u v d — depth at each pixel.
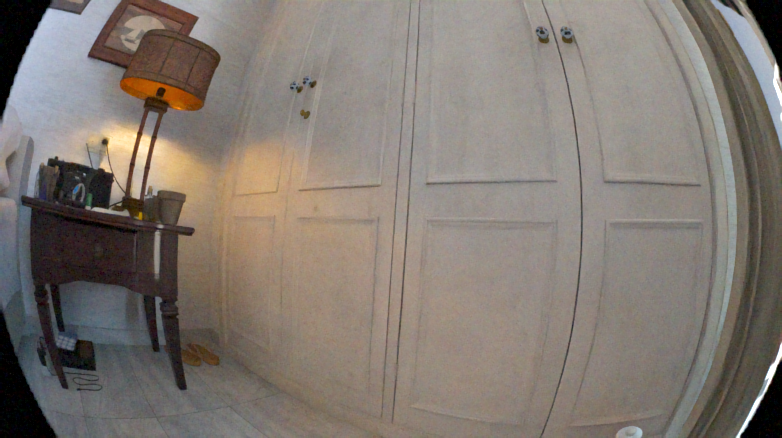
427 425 0.646
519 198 0.631
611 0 0.502
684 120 0.408
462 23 0.748
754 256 0.186
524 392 0.550
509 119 0.659
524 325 0.585
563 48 0.595
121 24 0.542
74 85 0.417
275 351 0.942
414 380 0.682
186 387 0.658
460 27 0.749
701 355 0.298
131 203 0.665
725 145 0.322
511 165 0.647
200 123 1.157
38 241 0.211
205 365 0.903
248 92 1.246
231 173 1.193
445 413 0.626
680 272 0.402
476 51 0.717
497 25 0.693
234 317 1.090
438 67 0.767
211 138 1.228
